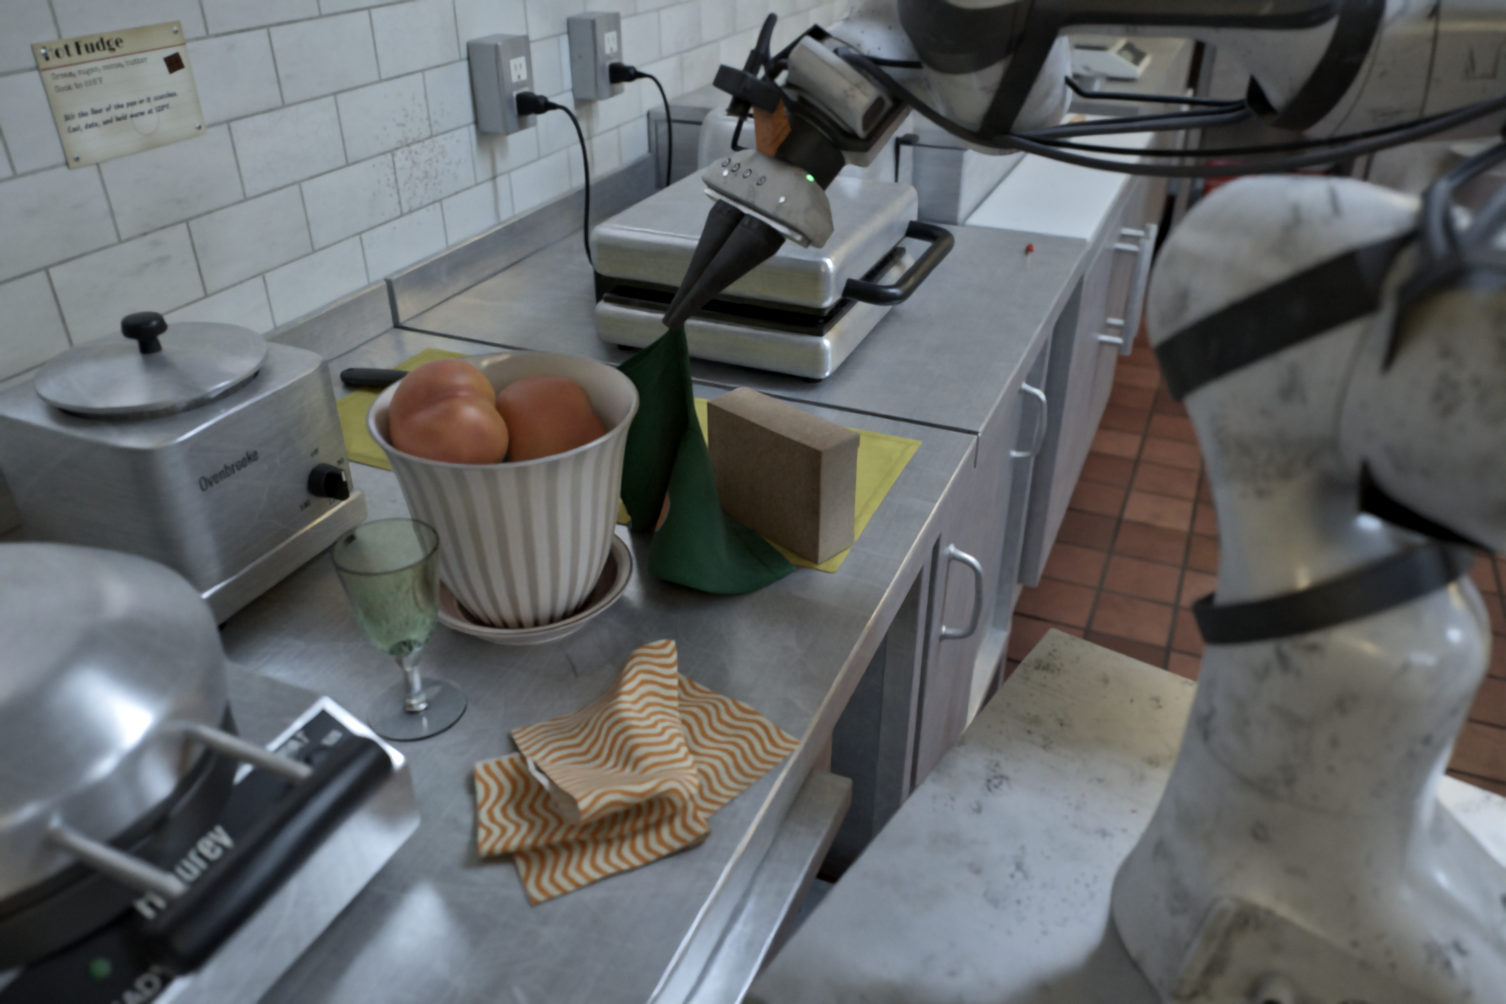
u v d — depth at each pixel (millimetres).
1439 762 493
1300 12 649
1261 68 684
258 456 843
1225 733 521
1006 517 1900
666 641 798
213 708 544
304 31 1188
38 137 951
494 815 693
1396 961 507
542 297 1479
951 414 1184
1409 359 401
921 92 811
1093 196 1897
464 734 762
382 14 1286
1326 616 467
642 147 1895
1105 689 787
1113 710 769
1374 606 465
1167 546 2634
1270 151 685
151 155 1053
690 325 1255
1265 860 524
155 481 776
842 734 1447
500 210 1567
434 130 1408
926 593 1233
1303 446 454
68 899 485
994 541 1826
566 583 820
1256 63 682
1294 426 451
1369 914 509
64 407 788
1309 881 516
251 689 640
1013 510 1899
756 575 917
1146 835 610
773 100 785
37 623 514
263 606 887
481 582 800
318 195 1253
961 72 717
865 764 1456
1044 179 1990
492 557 782
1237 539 486
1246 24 659
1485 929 513
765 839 723
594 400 870
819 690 802
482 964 607
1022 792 703
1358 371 417
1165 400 3313
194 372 820
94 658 501
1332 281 421
